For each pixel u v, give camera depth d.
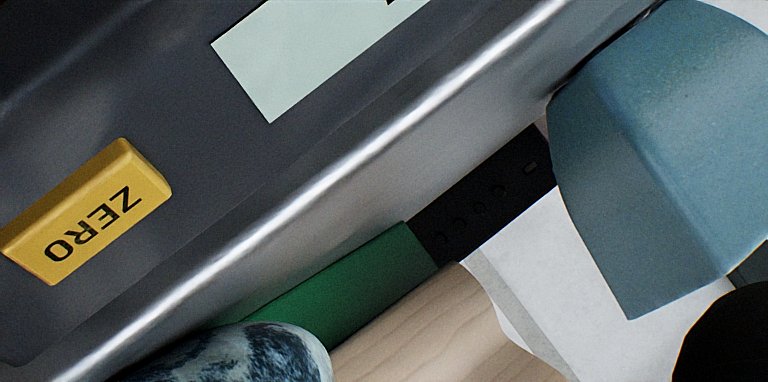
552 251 0.788
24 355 0.250
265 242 0.264
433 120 0.274
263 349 0.318
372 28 0.232
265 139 0.241
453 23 0.248
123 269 0.247
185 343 0.321
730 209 0.387
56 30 0.194
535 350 0.779
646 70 0.412
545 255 0.788
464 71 0.260
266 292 0.377
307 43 0.225
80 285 0.243
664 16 0.426
